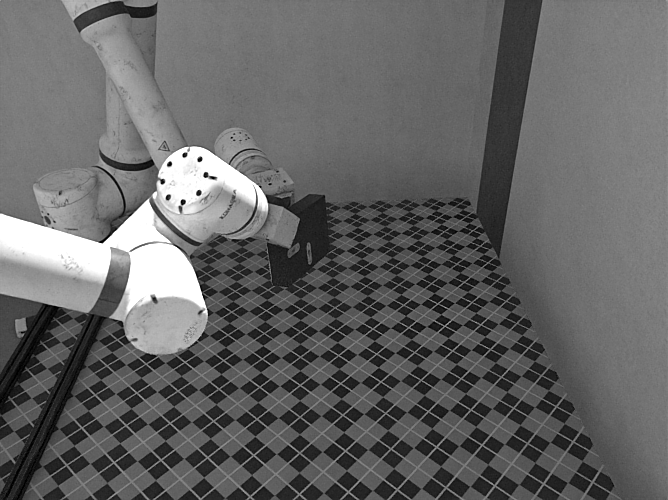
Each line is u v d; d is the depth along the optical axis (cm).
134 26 137.4
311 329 152.3
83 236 157.7
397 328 152.0
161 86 248.7
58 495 113.5
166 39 238.4
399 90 250.0
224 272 174.8
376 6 231.9
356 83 248.3
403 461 118.1
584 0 143.7
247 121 257.1
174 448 121.9
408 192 276.3
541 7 172.6
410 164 268.5
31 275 65.5
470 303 160.1
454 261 177.2
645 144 116.7
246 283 169.9
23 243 65.1
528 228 186.7
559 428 124.3
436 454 119.3
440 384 135.3
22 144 262.7
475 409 128.9
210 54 241.6
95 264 69.3
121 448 122.2
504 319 154.2
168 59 242.7
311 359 143.0
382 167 269.3
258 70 245.2
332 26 235.8
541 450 119.8
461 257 179.0
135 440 123.8
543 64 171.4
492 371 138.5
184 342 74.5
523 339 147.6
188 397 133.5
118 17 123.1
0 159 266.6
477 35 238.1
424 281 169.0
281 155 265.8
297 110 254.5
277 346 147.1
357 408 129.8
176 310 71.6
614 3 128.7
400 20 234.8
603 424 137.4
